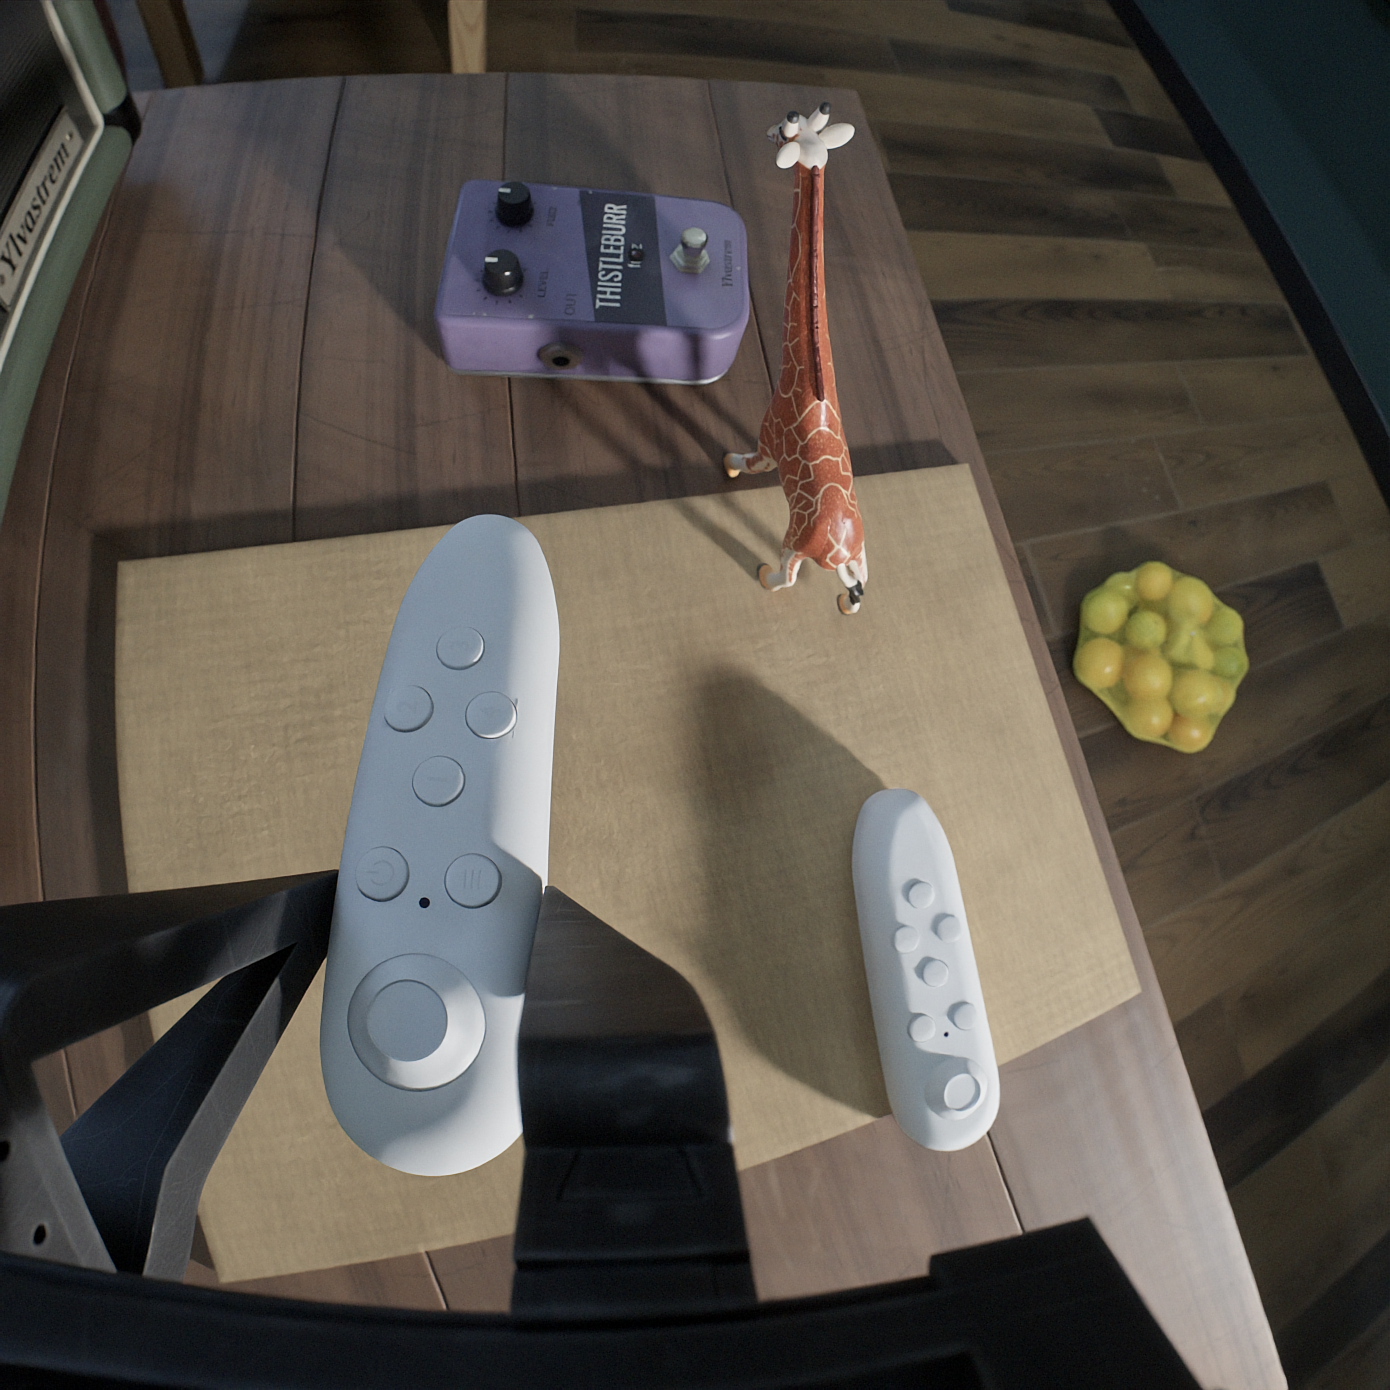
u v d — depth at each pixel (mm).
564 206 286
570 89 363
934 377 372
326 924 98
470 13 1117
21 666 164
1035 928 269
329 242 277
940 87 1742
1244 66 1930
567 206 286
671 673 262
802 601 294
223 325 244
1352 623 1503
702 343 291
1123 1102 251
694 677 265
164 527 207
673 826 239
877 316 375
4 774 148
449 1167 80
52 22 168
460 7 1099
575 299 271
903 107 1654
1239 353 1732
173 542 207
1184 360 1638
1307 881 1189
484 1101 86
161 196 249
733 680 270
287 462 237
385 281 281
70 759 162
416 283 287
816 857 253
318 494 238
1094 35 2178
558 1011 65
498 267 250
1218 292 1806
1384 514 1705
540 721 135
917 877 242
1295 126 1825
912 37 1798
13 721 156
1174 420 1542
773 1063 214
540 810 125
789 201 386
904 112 1647
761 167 389
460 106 332
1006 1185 221
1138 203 1838
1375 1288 854
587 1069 56
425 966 95
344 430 251
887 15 1805
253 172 273
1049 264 1600
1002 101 1812
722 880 237
